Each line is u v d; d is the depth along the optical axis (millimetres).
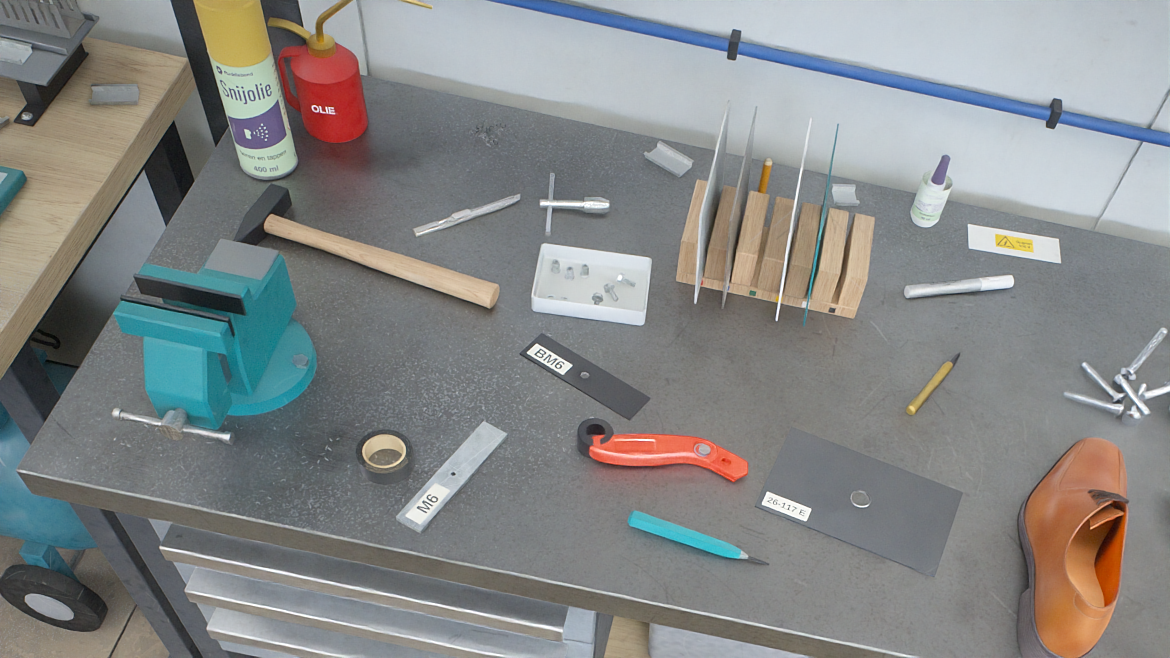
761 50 1262
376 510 1038
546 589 1034
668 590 1032
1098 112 1279
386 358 1132
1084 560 1084
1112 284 1321
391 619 1199
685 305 1220
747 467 1101
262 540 1047
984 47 1236
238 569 1120
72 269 1229
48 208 1222
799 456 1129
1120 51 1214
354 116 1268
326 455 1063
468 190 1272
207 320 941
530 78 1368
